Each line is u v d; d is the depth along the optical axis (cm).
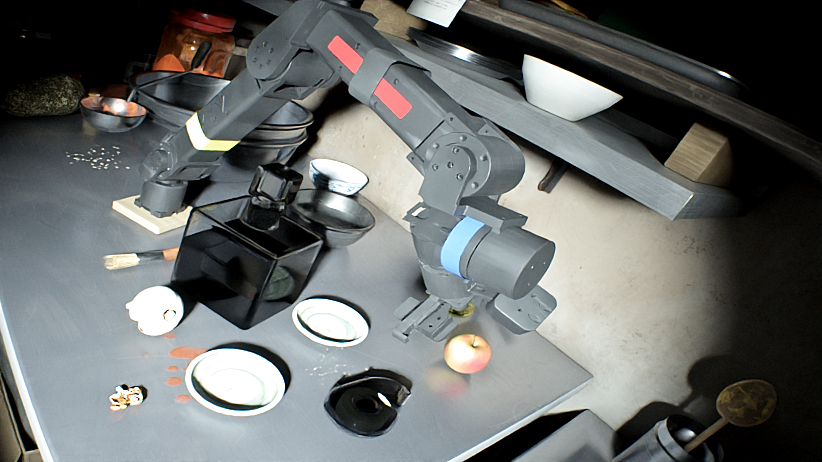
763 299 63.1
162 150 65.3
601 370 79.4
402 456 50.7
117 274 58.9
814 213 58.3
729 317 66.2
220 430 45.2
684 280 70.2
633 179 38.8
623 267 76.3
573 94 43.7
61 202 67.1
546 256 40.5
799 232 59.7
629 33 50.1
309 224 79.4
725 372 66.6
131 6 159.3
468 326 79.3
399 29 73.4
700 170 43.2
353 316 67.5
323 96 120.5
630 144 53.4
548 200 84.1
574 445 70.5
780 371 61.7
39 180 69.6
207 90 104.1
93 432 39.4
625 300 76.3
